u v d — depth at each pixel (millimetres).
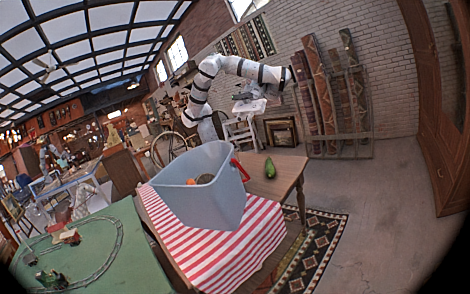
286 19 1821
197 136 3735
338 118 1731
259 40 2249
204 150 749
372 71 1218
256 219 470
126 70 5593
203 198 415
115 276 244
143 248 427
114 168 2147
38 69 1840
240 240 393
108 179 3424
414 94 814
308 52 1460
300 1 1569
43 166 1234
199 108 950
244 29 2363
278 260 583
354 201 840
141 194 896
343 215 788
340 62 1407
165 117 6865
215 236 443
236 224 449
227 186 467
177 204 474
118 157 2230
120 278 241
